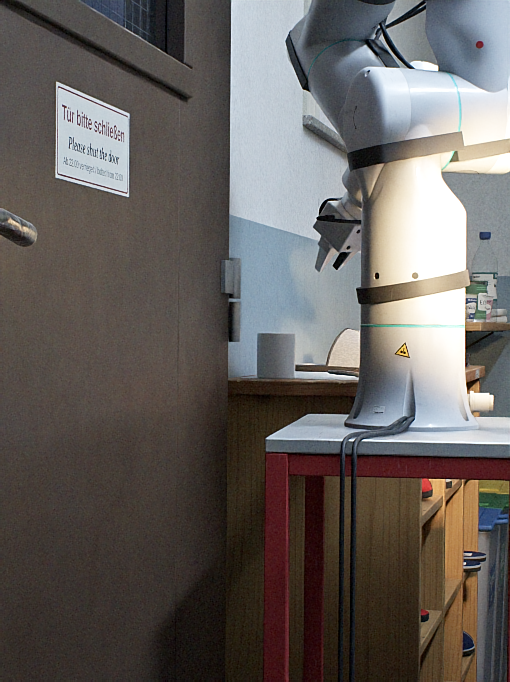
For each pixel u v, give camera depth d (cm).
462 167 171.8
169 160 161.4
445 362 167.2
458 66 170.2
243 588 207.2
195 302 172.1
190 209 169.6
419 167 166.0
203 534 176.7
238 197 217.0
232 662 207.7
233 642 207.6
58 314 129.6
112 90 142.8
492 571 344.3
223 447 185.3
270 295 238.0
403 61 186.8
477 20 167.9
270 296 238.0
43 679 127.2
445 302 167.1
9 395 119.3
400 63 378.9
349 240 196.3
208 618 179.3
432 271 166.4
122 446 147.0
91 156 137.2
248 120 222.4
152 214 155.7
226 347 186.2
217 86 180.5
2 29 117.1
